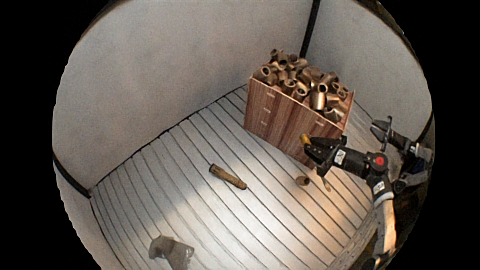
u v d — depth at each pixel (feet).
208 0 1.410
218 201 2.041
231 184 2.158
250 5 1.794
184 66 1.935
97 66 1.060
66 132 1.039
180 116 2.498
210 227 1.873
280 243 1.849
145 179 2.079
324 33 2.752
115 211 1.808
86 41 0.693
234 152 2.377
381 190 0.942
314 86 1.780
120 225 1.690
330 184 2.229
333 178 2.262
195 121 2.577
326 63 3.178
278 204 2.064
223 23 1.813
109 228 1.613
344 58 2.774
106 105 1.452
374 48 2.052
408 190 4.218
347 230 1.870
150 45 1.403
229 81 2.720
